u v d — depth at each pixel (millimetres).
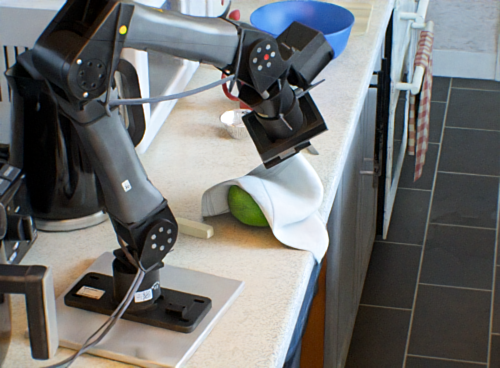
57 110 1807
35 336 1506
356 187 2779
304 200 1864
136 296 1643
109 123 1508
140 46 1496
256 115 1696
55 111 1807
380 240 3644
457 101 4491
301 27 1677
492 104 4467
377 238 3654
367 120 2863
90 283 1714
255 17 2453
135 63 1994
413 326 3261
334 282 2498
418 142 3466
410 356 3146
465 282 3444
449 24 4604
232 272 1780
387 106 3239
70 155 1835
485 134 4254
